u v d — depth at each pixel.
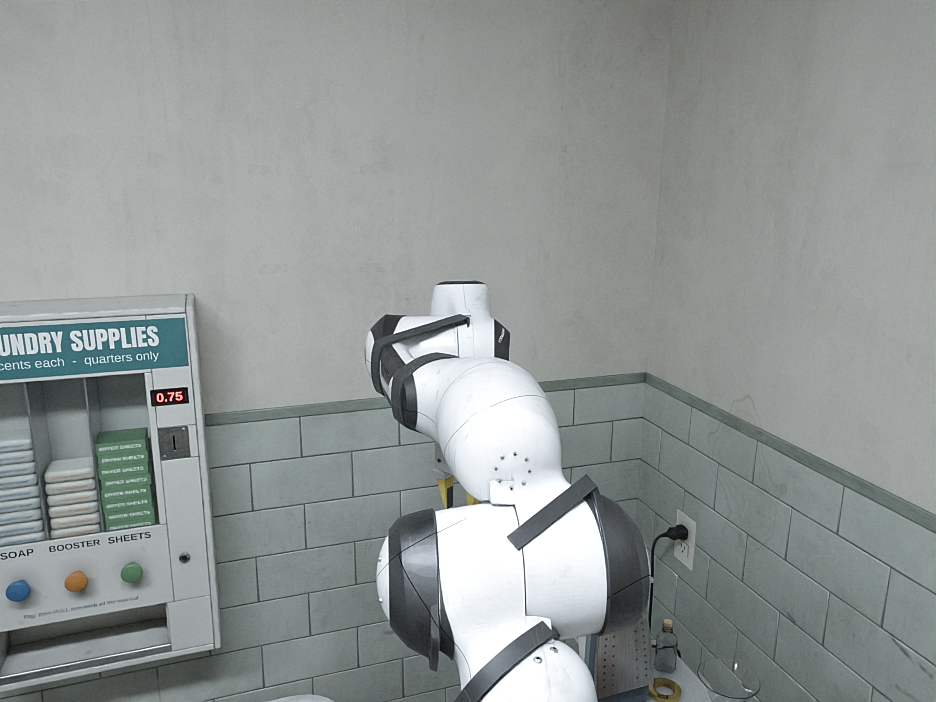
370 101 1.412
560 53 1.505
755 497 1.421
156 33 1.278
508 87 1.488
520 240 1.575
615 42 1.536
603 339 1.697
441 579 0.563
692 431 1.593
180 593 1.392
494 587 0.561
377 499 1.611
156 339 1.270
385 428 1.577
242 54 1.326
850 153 1.163
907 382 1.098
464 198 1.515
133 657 1.394
